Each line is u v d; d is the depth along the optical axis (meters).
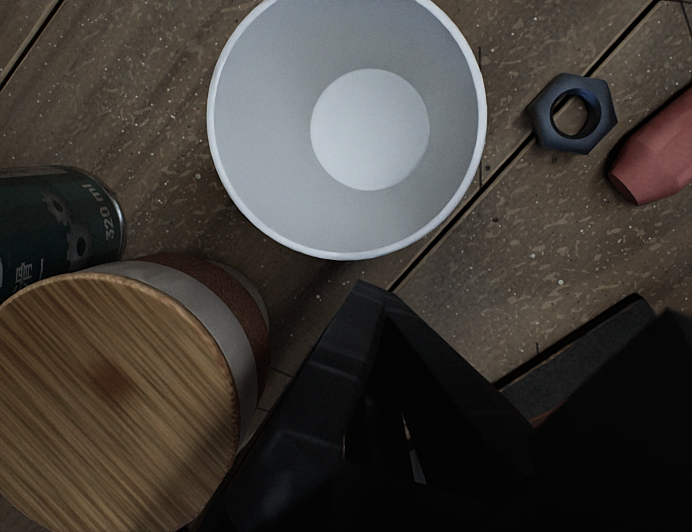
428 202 0.210
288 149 0.255
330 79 0.279
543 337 0.300
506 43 0.281
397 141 0.286
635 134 0.267
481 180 0.291
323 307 0.309
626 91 0.279
